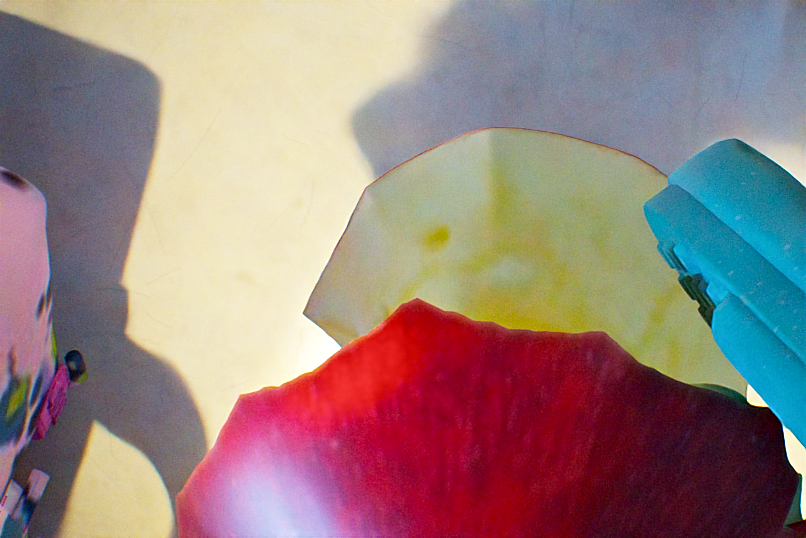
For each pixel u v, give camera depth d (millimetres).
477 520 66
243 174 209
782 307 61
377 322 112
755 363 60
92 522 211
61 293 205
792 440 232
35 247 150
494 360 70
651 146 221
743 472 73
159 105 205
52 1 199
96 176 204
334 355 71
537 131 116
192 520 77
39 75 200
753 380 60
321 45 208
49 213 203
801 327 58
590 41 216
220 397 213
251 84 207
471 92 214
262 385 214
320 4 208
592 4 216
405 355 70
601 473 68
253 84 207
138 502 212
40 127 201
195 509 76
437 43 212
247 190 209
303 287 213
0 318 142
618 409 70
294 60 208
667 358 111
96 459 210
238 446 73
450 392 69
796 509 76
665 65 219
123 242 206
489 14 213
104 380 208
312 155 210
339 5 208
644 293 112
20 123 200
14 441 159
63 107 201
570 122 218
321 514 68
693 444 71
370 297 115
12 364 149
